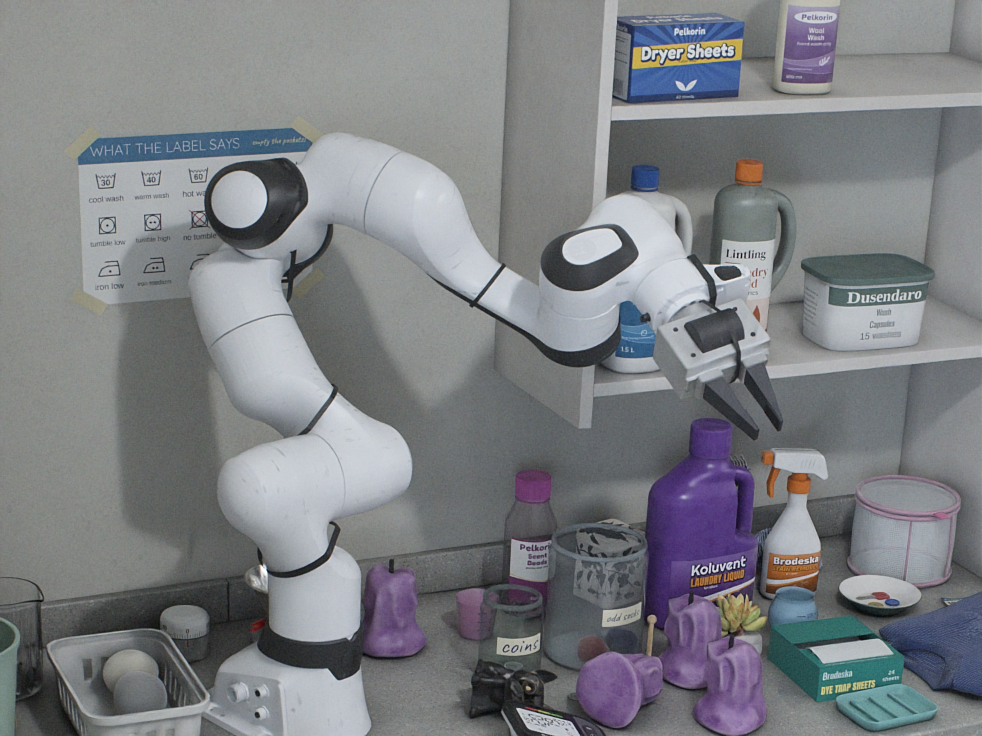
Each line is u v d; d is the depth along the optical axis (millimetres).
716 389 2715
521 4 3088
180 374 3094
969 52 3450
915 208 3577
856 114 3458
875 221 3549
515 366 3257
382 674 3139
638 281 2783
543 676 3032
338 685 2920
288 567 2837
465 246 2863
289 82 3012
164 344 3067
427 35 3080
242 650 2980
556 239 2779
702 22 3002
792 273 3512
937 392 3638
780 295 3517
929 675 3260
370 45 3046
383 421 3270
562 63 3012
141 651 3002
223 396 3136
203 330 2853
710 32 3008
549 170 3085
